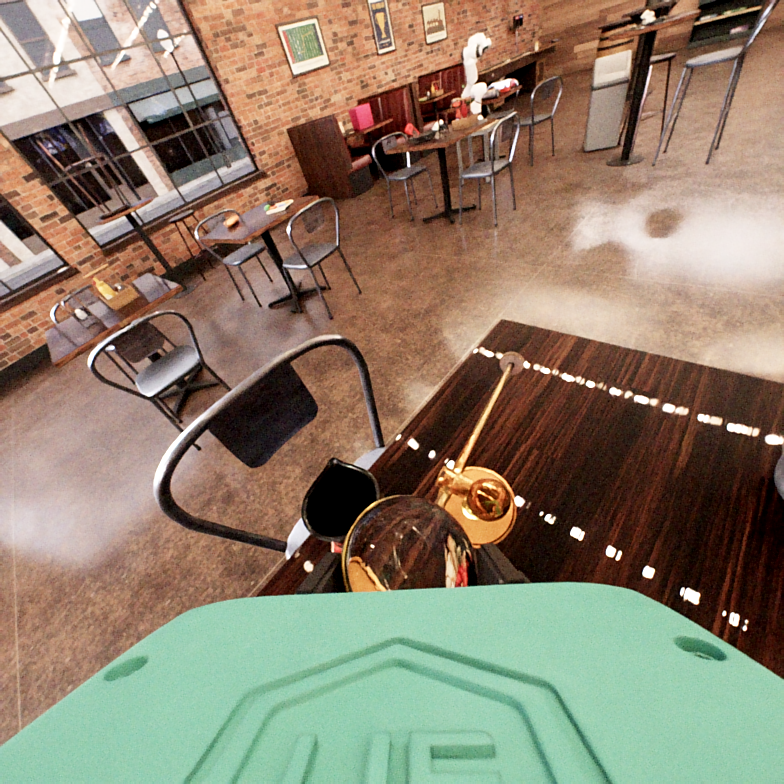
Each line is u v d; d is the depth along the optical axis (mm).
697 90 4579
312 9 4719
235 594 1317
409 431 497
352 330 2445
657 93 5014
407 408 1769
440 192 4202
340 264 3388
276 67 4672
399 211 4089
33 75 3215
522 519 368
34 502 2075
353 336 2386
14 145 3286
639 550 317
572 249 2429
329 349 2354
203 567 1438
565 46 8679
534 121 3733
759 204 2211
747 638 255
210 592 1350
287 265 2483
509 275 2403
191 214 3857
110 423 2486
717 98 4091
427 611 55
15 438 2758
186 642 51
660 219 2405
